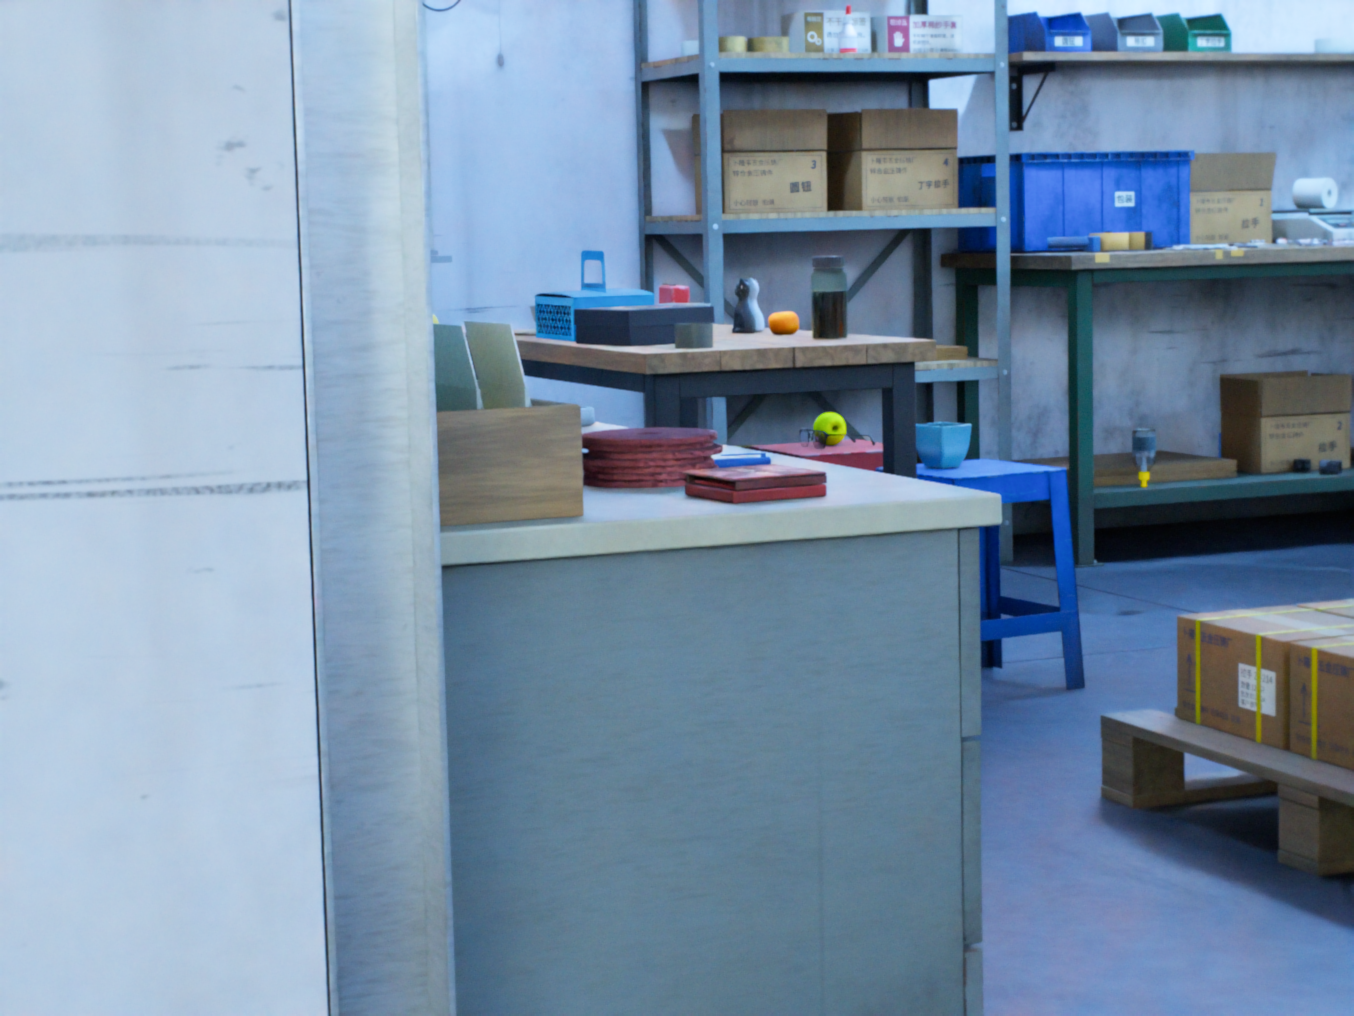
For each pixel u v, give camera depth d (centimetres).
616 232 737.5
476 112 719.0
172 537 164.2
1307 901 369.8
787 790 205.9
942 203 730.1
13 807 162.1
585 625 198.2
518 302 728.6
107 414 162.0
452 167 717.9
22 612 161.2
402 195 172.2
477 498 196.6
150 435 163.1
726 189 705.8
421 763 176.4
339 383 172.3
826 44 715.1
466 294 722.7
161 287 162.5
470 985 197.5
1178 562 724.3
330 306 171.6
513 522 197.1
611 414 742.0
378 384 173.3
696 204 725.7
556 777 198.5
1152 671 555.5
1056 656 577.0
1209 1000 324.8
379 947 177.0
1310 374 829.1
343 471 173.0
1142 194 747.7
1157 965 340.4
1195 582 685.1
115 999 165.6
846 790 207.8
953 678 210.5
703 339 492.0
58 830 163.2
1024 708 517.7
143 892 165.6
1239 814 423.5
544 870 198.8
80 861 163.9
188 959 167.1
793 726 205.6
